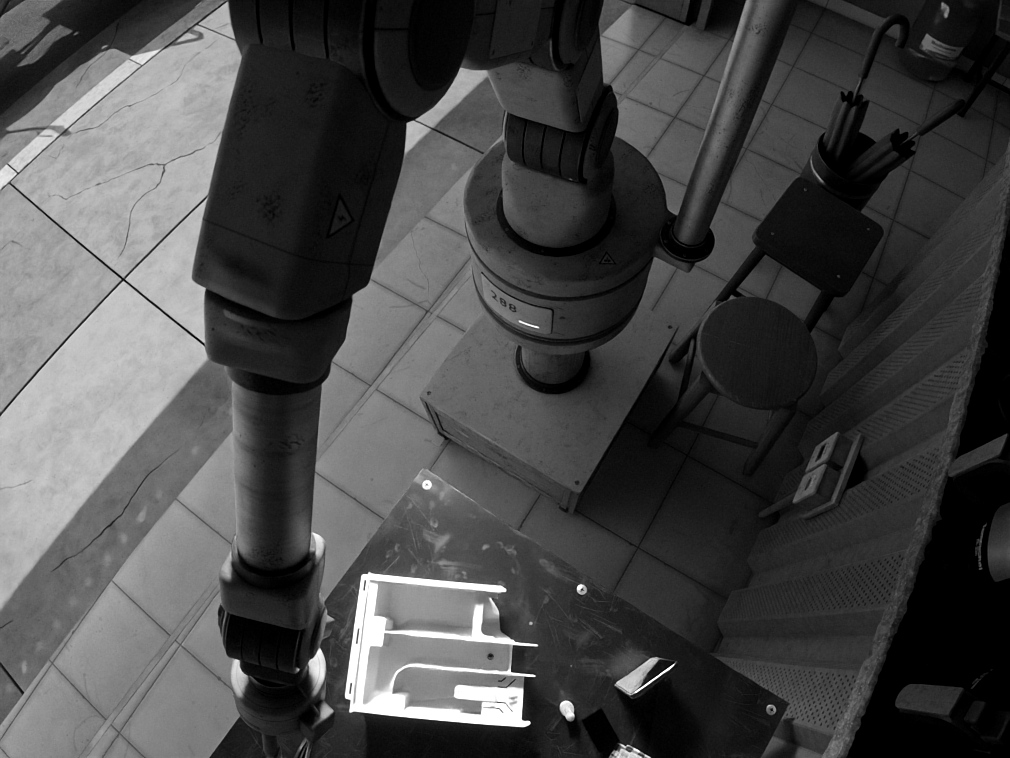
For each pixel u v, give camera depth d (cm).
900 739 60.5
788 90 239.6
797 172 220.4
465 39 32.7
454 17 30.4
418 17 27.5
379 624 81.3
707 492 171.8
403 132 34.0
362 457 178.9
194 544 168.8
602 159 79.1
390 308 199.5
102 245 215.7
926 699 54.2
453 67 32.9
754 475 173.3
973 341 83.3
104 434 183.7
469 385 152.6
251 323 32.2
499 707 78.7
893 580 79.3
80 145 240.1
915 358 115.9
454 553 94.2
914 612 66.4
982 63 230.9
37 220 223.3
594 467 143.1
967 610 66.0
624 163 99.4
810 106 235.6
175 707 150.0
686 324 194.3
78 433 184.0
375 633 80.8
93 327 200.6
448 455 178.5
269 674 54.0
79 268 211.7
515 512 171.1
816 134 228.8
